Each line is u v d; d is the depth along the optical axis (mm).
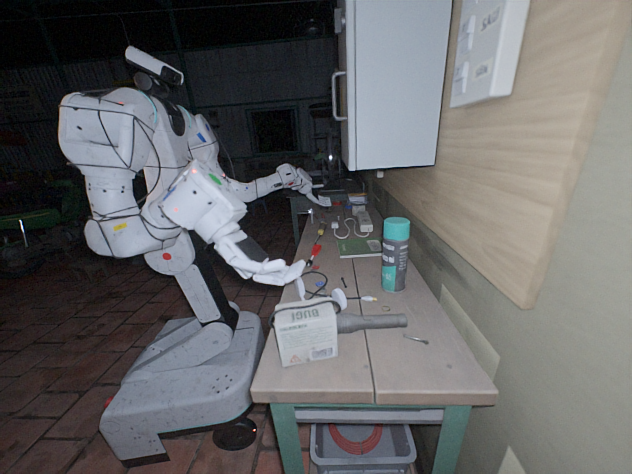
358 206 1296
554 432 311
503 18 307
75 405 1275
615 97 229
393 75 530
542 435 330
